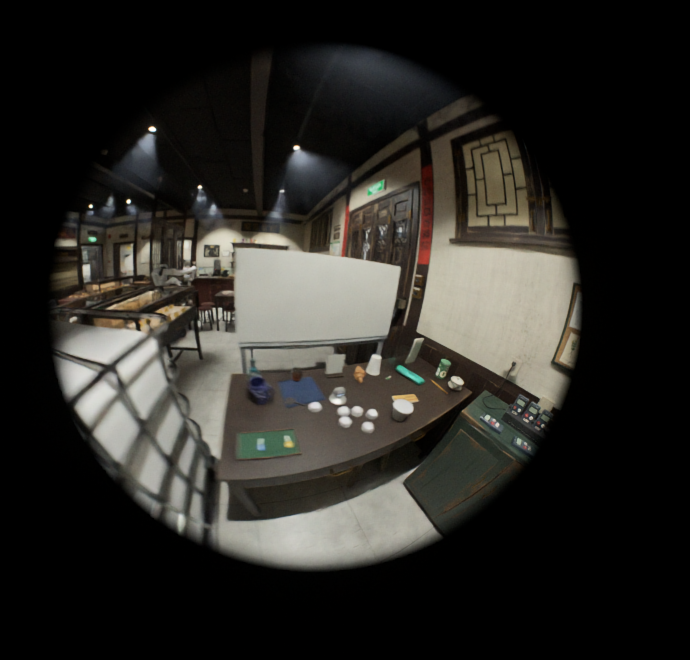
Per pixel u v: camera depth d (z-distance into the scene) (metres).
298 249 5.322
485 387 0.670
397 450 1.050
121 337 0.359
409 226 1.318
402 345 1.440
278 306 1.034
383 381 0.918
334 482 0.812
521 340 0.503
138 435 0.232
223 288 4.411
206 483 0.488
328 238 3.296
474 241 0.761
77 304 0.703
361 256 2.162
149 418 0.300
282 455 0.441
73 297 1.333
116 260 3.442
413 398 0.747
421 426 0.568
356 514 0.565
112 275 3.426
